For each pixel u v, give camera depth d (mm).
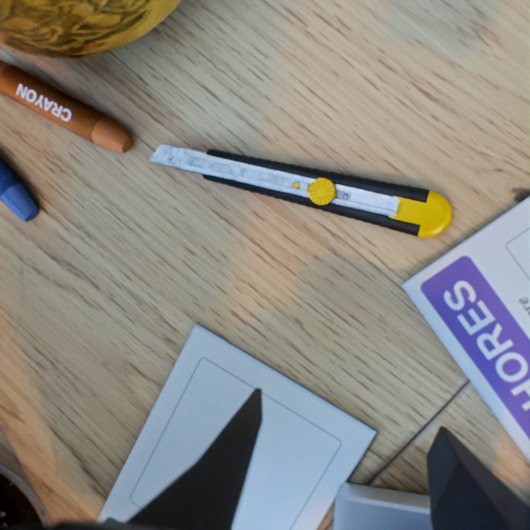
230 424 140
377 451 330
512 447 314
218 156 320
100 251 351
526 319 299
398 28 298
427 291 308
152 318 350
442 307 307
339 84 308
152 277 346
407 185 308
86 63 337
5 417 382
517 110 291
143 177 339
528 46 287
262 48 315
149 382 356
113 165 342
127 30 287
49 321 365
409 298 315
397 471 329
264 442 341
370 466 332
